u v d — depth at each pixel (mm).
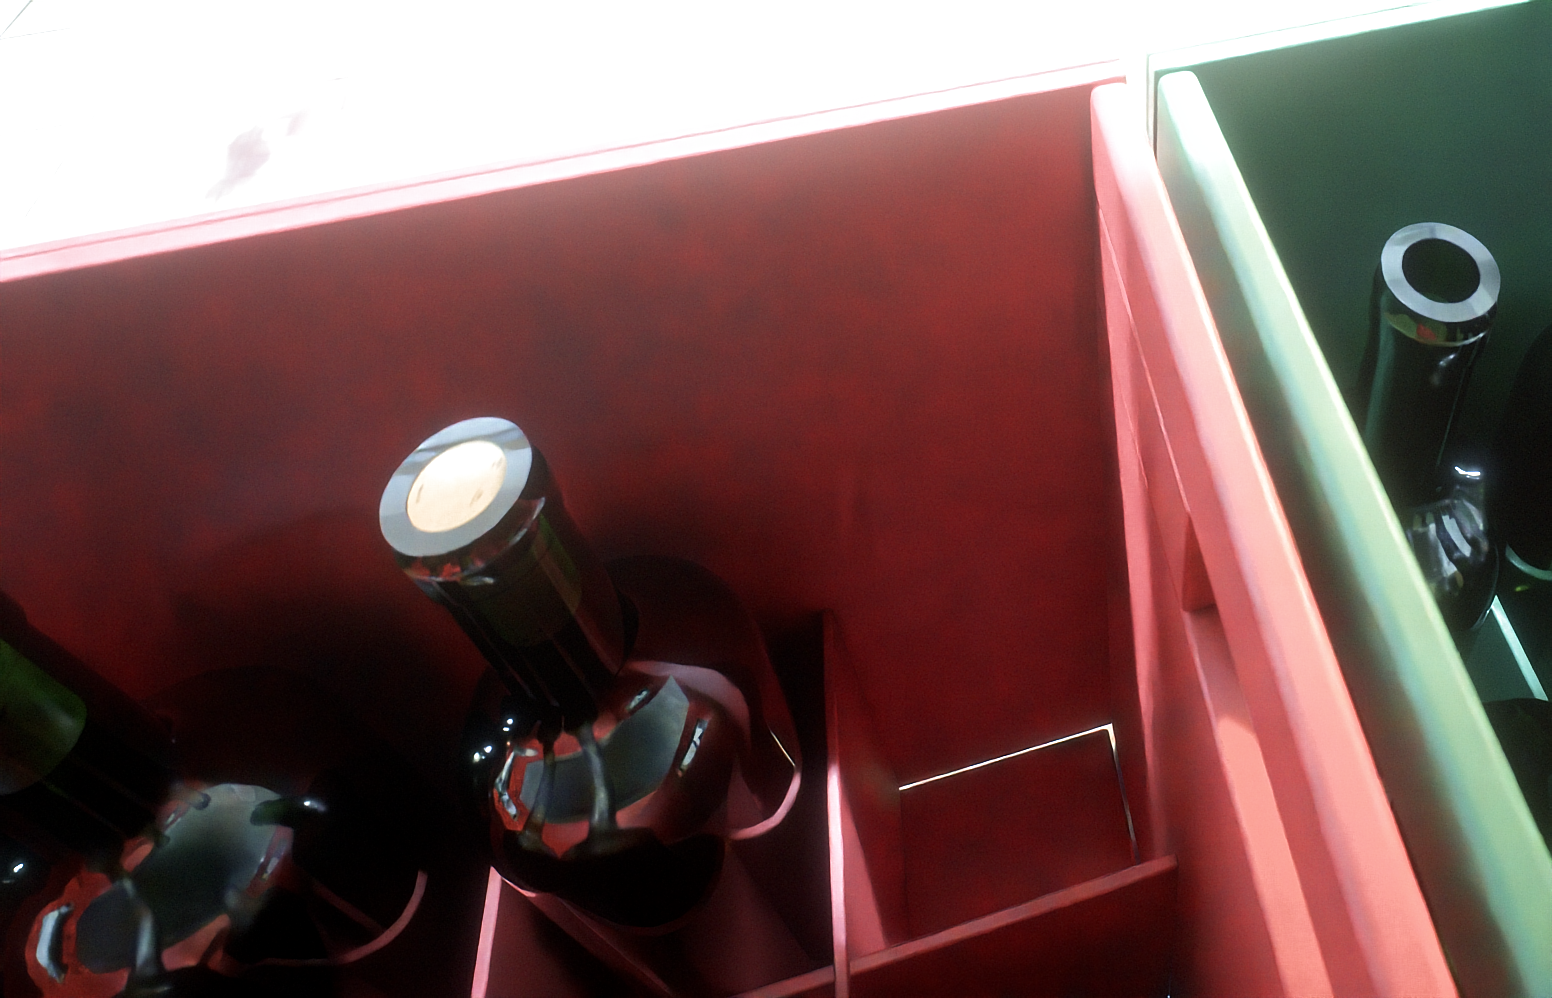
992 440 311
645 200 227
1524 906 127
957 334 280
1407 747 150
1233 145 267
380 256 216
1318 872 140
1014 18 1179
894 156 239
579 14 1176
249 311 215
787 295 254
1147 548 258
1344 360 339
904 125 235
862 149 235
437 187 215
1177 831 284
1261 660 155
